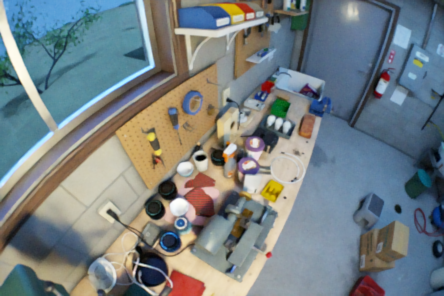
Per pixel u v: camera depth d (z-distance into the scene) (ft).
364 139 8.001
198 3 2.057
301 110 4.725
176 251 2.264
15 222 0.912
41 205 1.229
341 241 4.758
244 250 2.230
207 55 2.784
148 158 2.462
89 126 1.641
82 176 1.655
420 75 4.501
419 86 4.784
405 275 3.218
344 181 6.379
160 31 1.980
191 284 2.029
